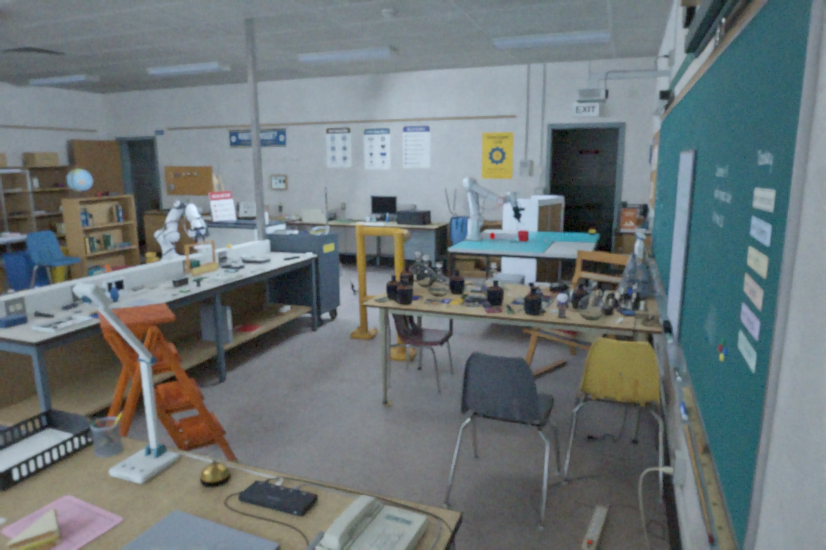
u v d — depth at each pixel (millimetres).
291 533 1349
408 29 5546
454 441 3283
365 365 4526
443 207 8345
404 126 8315
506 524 2522
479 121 7912
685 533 1975
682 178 2831
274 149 9178
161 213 9527
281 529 1364
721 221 1730
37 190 8821
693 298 2251
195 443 2868
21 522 1379
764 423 1089
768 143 1210
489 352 4818
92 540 1320
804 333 935
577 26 5436
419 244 7841
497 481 2866
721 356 1551
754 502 1123
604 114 7317
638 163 7286
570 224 10087
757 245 1252
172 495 1504
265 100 9063
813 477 844
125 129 10215
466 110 7946
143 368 1611
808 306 924
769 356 1093
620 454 3119
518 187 7897
